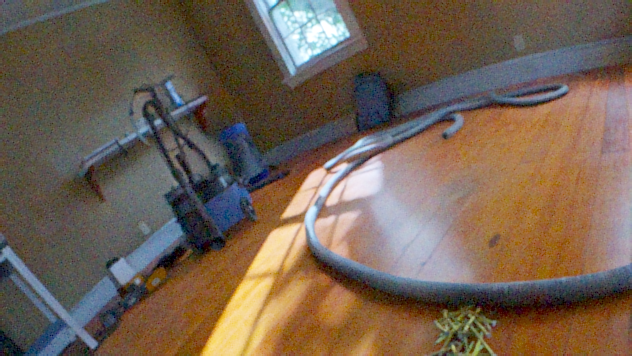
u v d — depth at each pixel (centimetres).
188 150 320.1
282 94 322.9
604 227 70.0
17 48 168.6
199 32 288.8
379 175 160.6
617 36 181.6
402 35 240.3
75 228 243.6
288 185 242.9
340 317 83.3
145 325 154.2
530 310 61.5
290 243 138.5
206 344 104.8
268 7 257.0
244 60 303.1
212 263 174.0
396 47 250.1
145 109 144.8
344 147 271.8
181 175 161.2
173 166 157.7
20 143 191.4
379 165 175.9
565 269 65.4
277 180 285.4
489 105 200.1
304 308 93.6
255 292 116.7
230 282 136.8
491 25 211.2
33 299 198.9
